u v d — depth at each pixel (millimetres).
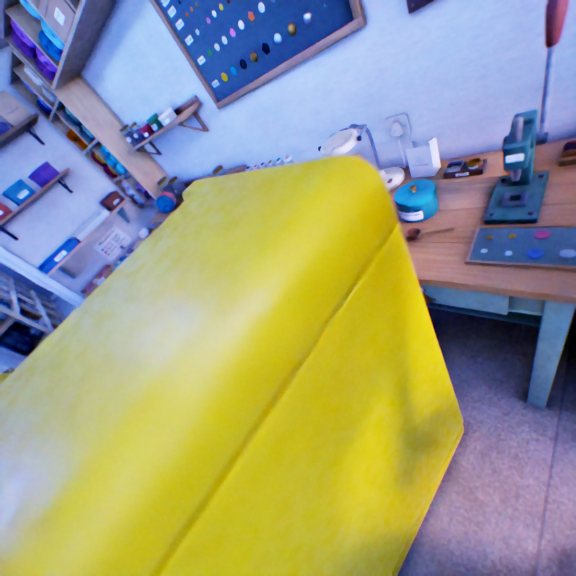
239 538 394
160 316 408
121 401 325
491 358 1290
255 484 389
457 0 753
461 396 1259
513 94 845
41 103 2099
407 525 943
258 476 389
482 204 865
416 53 887
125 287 574
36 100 2157
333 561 620
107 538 272
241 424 346
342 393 481
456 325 1461
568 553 867
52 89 1820
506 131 927
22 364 615
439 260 820
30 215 2253
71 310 5118
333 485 537
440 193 988
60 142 2319
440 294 841
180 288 432
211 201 633
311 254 367
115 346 425
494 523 980
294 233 373
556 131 861
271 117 1372
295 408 407
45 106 2074
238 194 565
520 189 806
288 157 1397
